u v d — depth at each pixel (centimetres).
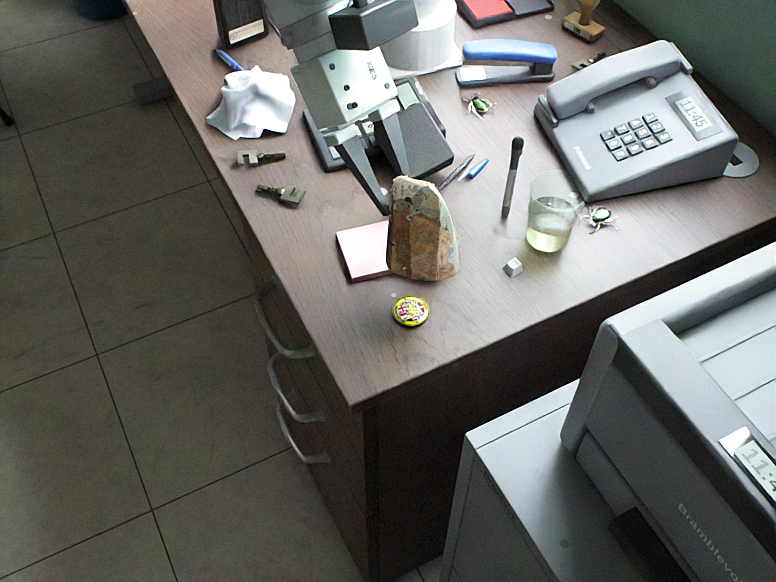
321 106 79.1
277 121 112.6
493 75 118.8
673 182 105.3
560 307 93.9
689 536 67.9
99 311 183.0
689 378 64.8
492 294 95.0
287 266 97.2
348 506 126.7
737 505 60.4
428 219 82.7
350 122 80.0
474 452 85.6
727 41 114.4
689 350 70.0
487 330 91.8
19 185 207.0
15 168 210.8
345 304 93.8
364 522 118.1
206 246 195.1
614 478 76.0
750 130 113.2
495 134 112.1
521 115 114.6
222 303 184.6
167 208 202.7
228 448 162.4
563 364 108.1
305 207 103.2
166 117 223.7
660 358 65.9
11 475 158.4
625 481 75.2
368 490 108.1
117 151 215.2
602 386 72.1
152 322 181.2
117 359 175.1
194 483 157.8
